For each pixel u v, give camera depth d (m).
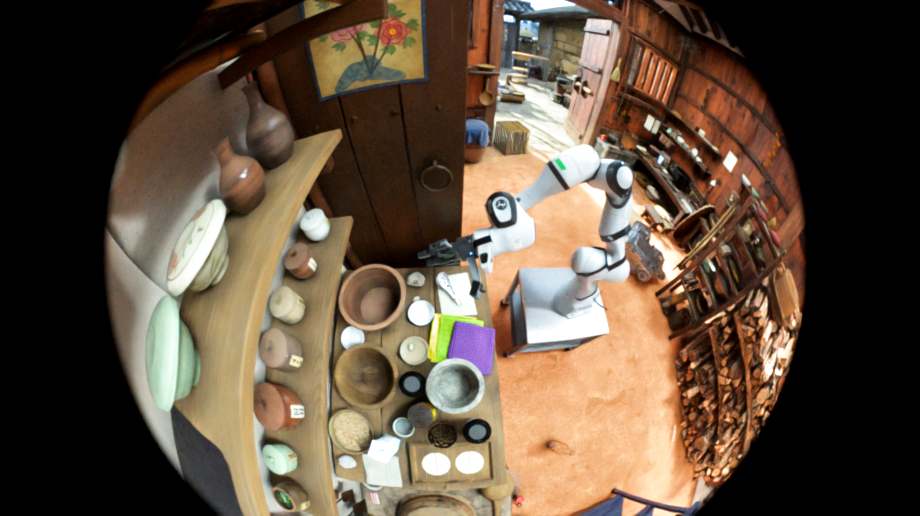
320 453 0.271
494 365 0.705
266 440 0.252
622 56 1.298
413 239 0.919
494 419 0.598
